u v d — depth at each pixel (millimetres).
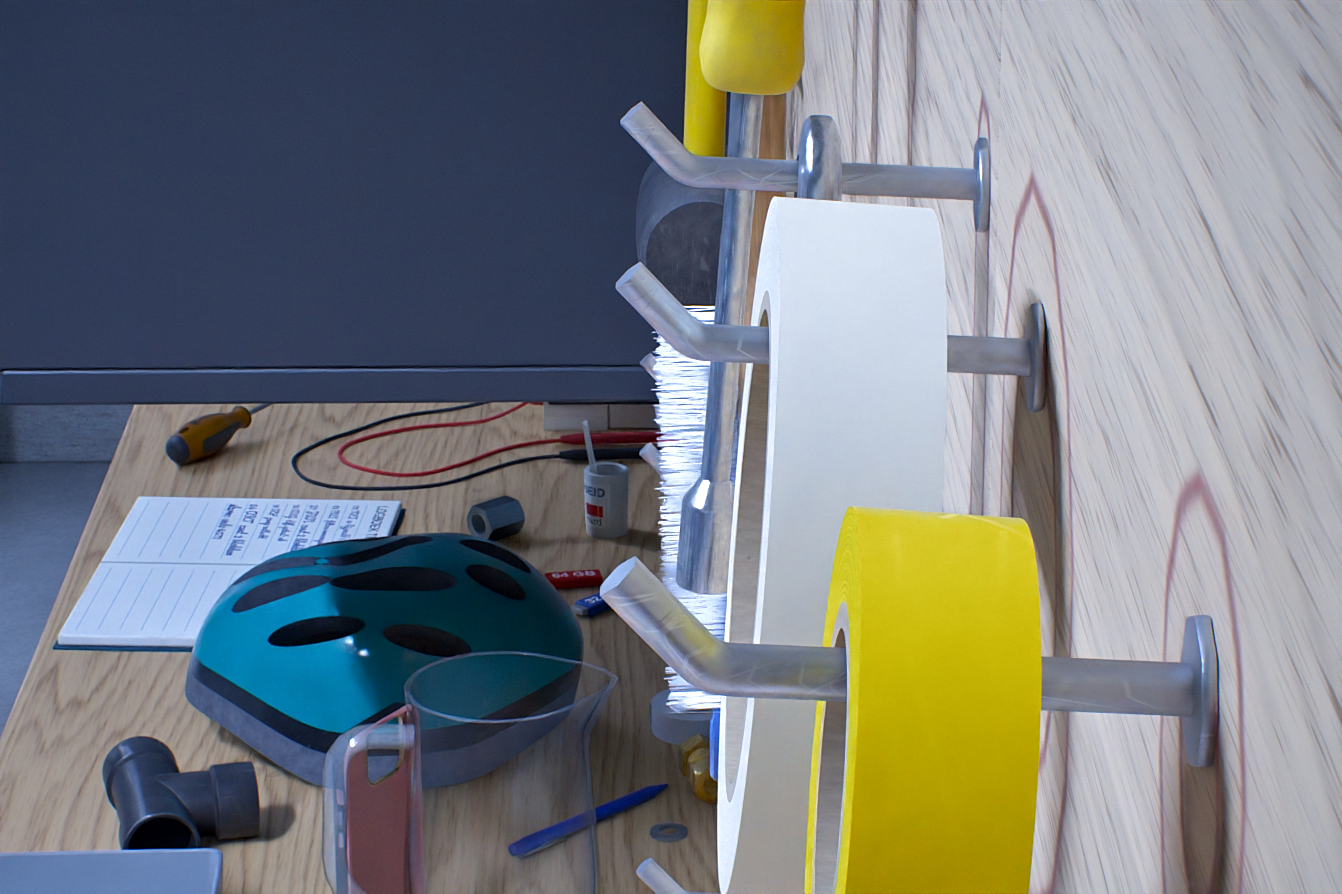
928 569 410
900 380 568
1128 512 496
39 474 5833
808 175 694
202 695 2554
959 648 403
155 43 1928
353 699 2496
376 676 2495
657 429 3205
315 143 1946
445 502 3037
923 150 872
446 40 1929
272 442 3177
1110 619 517
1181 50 443
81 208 1956
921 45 876
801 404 565
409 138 1945
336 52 1930
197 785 2416
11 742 2588
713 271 1658
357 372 1986
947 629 404
